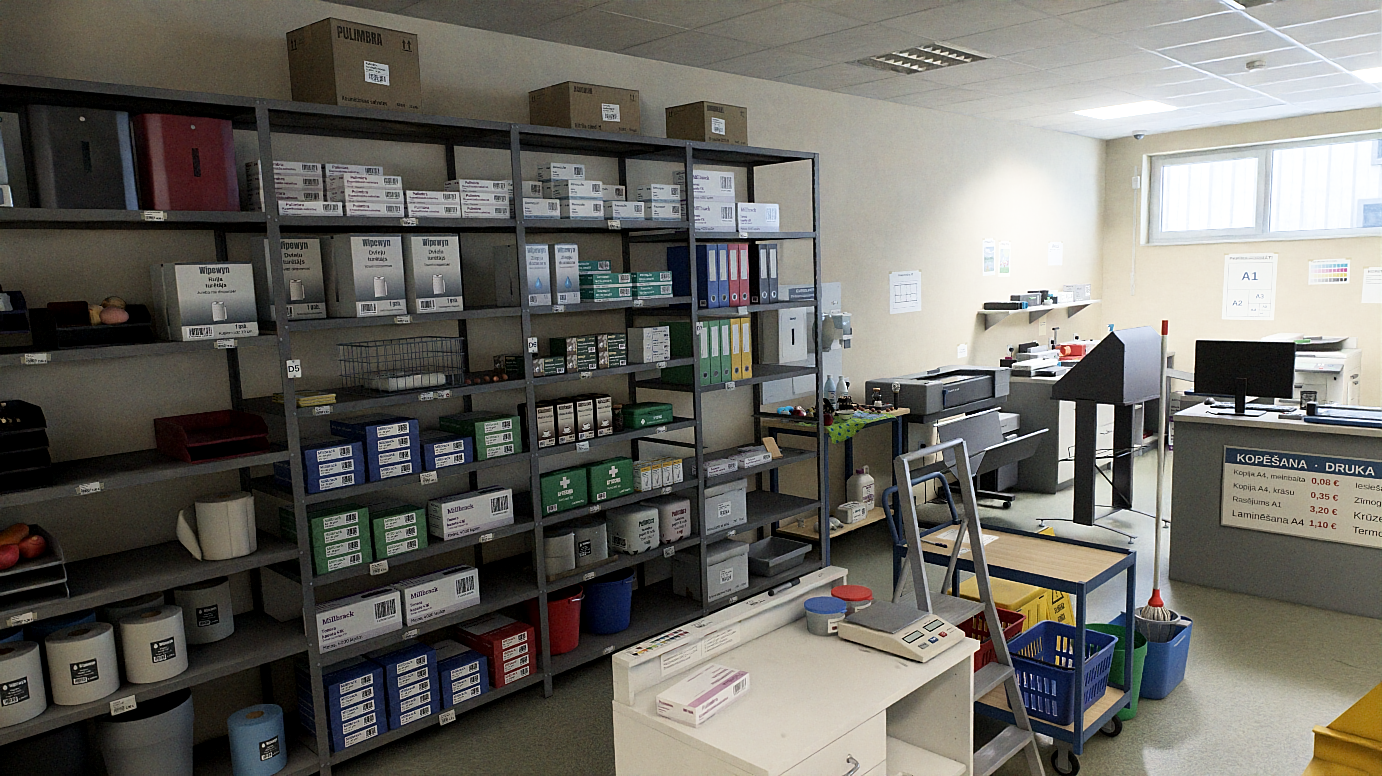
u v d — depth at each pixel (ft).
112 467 10.056
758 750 6.708
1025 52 16.878
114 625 10.452
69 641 9.477
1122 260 30.252
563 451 13.476
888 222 21.764
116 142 9.376
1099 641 11.846
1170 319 29.458
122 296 10.835
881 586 17.727
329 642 11.352
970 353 24.919
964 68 18.090
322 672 11.706
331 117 11.528
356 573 11.375
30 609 9.094
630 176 16.130
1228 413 16.748
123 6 10.636
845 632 8.550
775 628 8.923
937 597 10.912
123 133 9.435
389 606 11.872
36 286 10.245
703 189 15.294
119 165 9.409
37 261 10.235
